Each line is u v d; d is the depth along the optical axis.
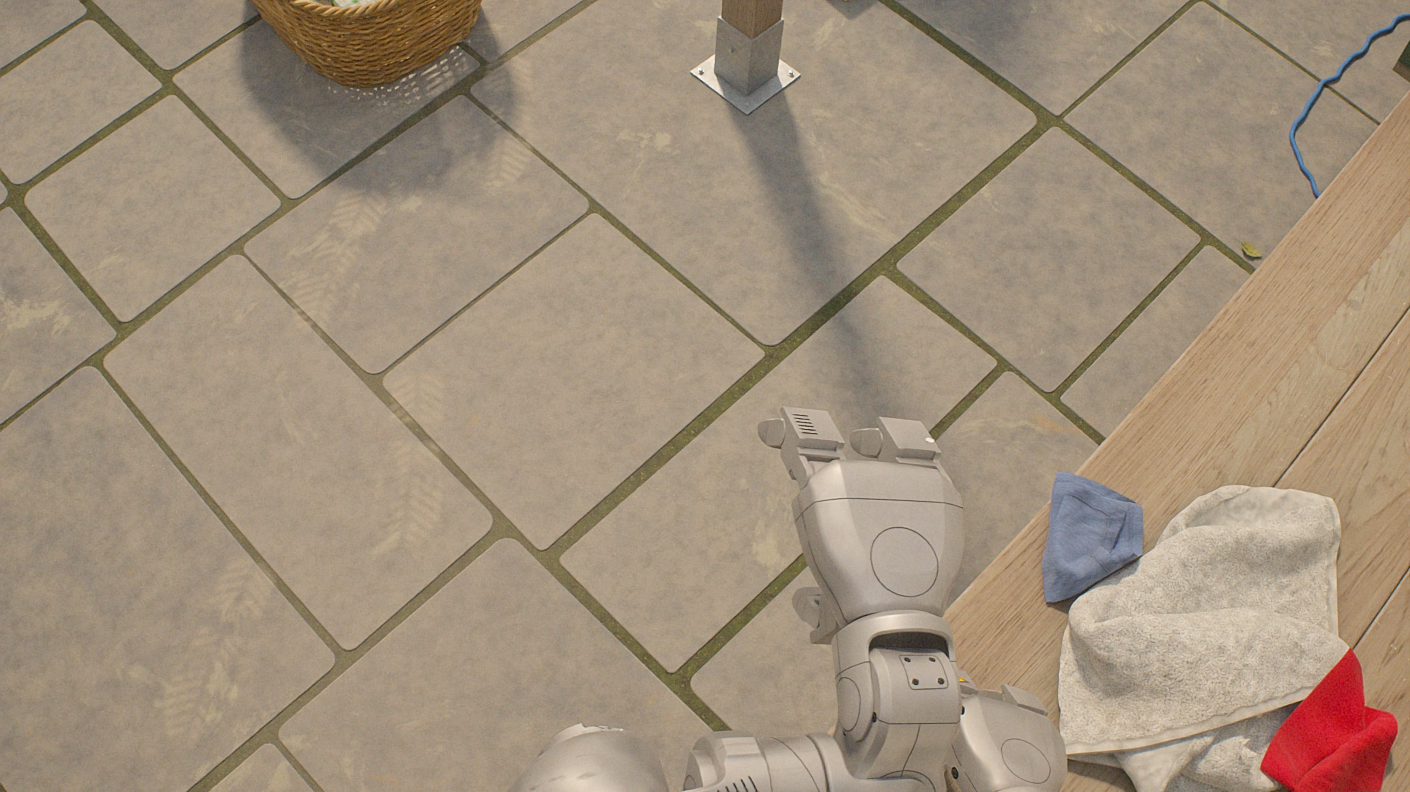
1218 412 1.183
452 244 2.270
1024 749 0.875
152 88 2.424
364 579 1.981
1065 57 2.528
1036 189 2.370
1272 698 1.014
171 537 1.998
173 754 1.838
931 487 0.714
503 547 2.014
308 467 2.064
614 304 2.223
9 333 2.160
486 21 2.517
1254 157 2.432
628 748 0.651
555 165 2.357
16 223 2.269
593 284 2.240
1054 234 2.324
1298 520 1.111
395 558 1.999
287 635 1.933
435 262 2.252
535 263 2.256
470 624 1.955
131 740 1.844
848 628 0.673
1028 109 2.460
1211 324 1.229
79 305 2.191
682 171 2.358
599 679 1.923
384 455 2.079
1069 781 1.021
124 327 2.176
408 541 2.013
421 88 2.433
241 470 2.057
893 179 2.366
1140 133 2.445
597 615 1.971
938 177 2.373
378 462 2.073
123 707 1.867
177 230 2.269
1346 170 1.328
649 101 2.432
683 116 2.418
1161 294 2.273
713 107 2.430
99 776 1.815
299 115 2.397
